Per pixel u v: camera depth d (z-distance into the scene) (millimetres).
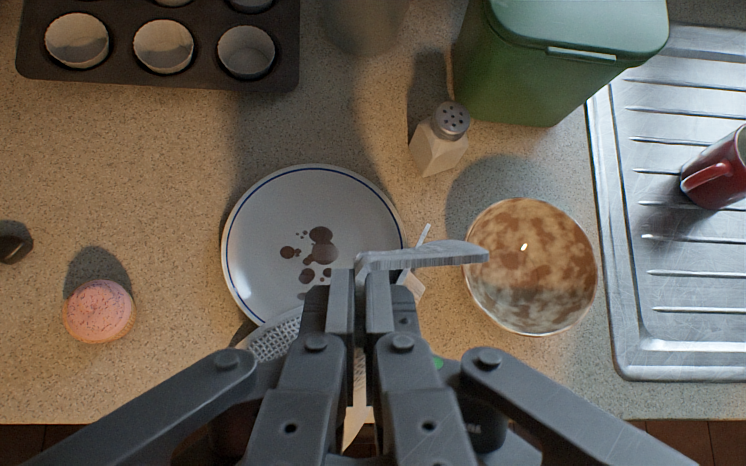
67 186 568
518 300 601
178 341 541
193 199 584
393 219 594
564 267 596
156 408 98
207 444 116
